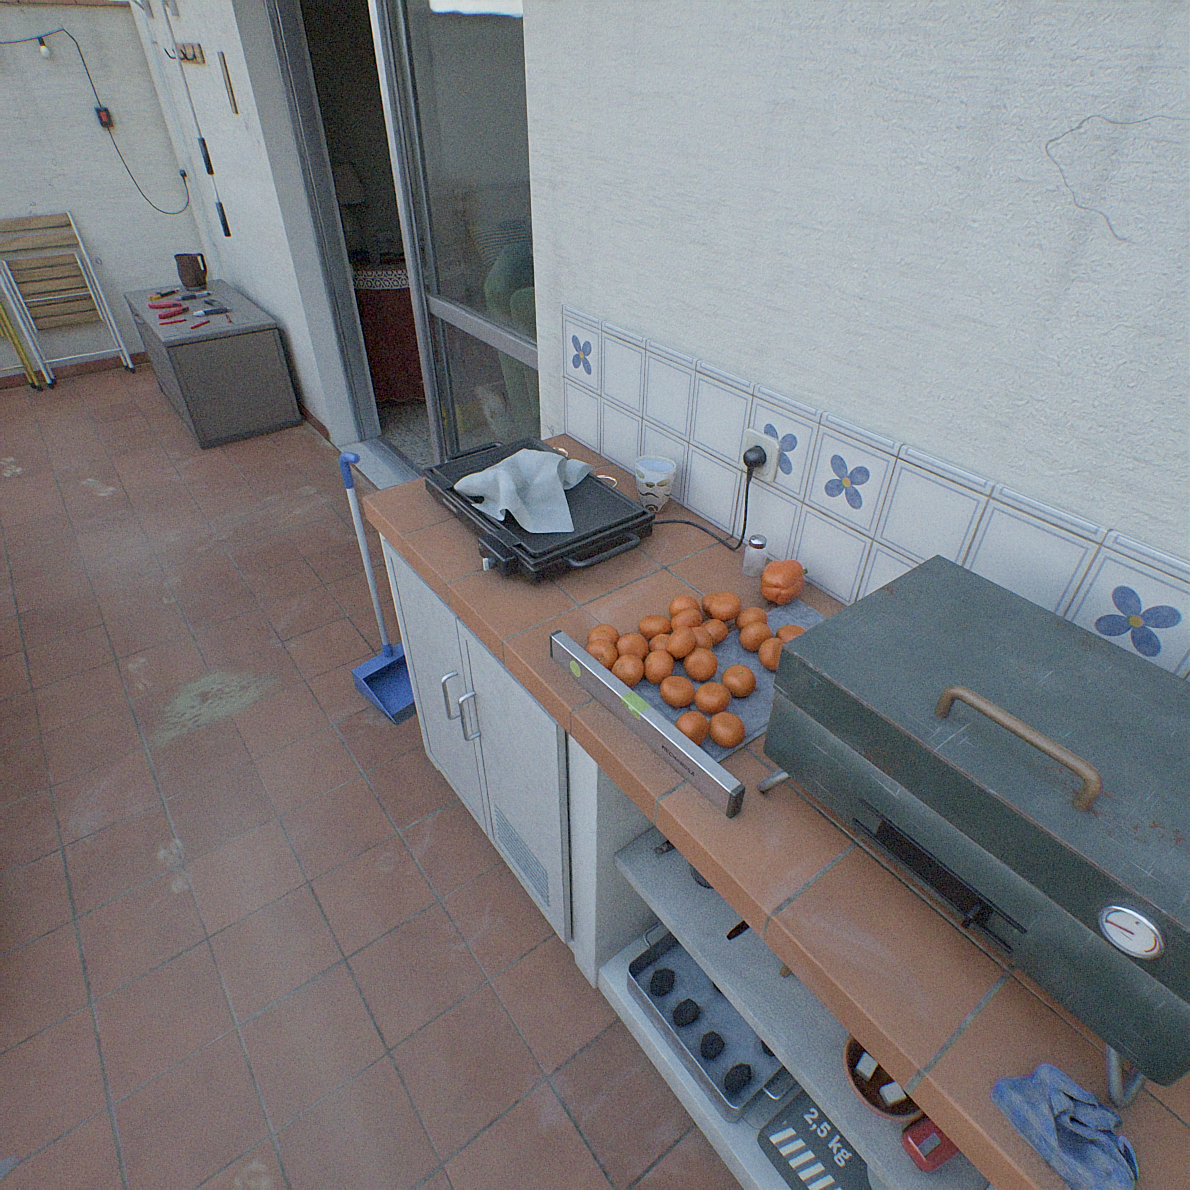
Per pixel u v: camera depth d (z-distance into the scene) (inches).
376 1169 53.07
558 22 53.39
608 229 57.28
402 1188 52.21
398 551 59.42
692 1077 54.65
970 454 40.15
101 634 100.12
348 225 155.16
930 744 27.57
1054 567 38.08
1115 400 33.59
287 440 149.01
